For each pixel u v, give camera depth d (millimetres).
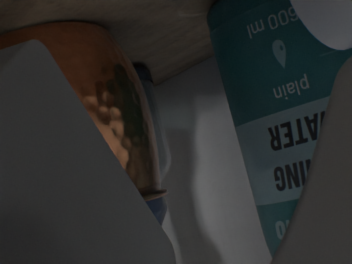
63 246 92
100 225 104
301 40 272
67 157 98
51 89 98
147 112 292
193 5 310
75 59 265
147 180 278
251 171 305
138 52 384
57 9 260
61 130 99
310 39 270
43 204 89
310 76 271
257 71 289
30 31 267
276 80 282
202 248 516
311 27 220
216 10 305
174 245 551
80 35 274
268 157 291
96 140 110
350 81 51
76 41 270
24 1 239
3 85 86
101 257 101
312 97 271
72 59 264
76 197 98
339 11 210
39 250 88
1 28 265
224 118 464
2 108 84
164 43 379
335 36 220
